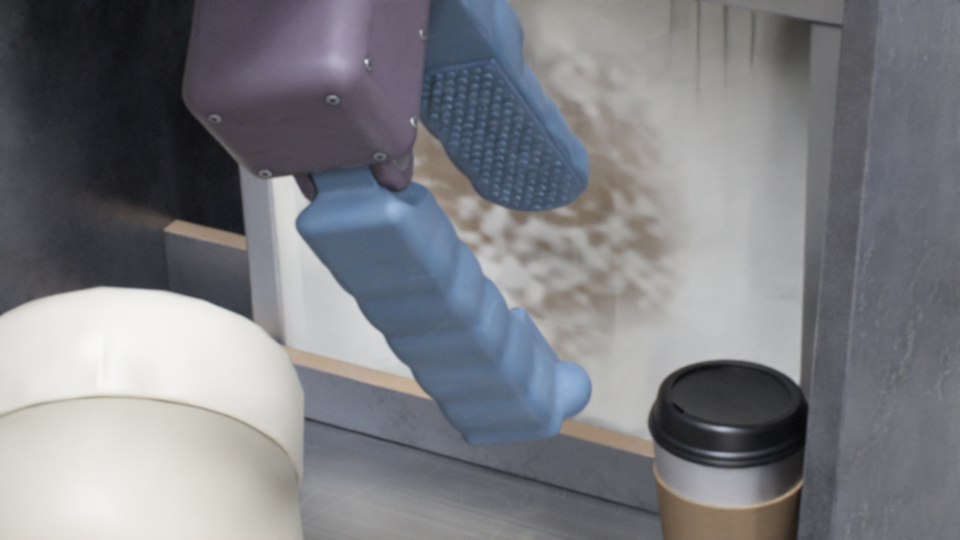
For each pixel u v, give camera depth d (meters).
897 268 0.763
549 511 1.067
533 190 0.783
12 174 1.074
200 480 0.867
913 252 0.776
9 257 1.084
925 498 0.853
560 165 0.766
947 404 0.854
